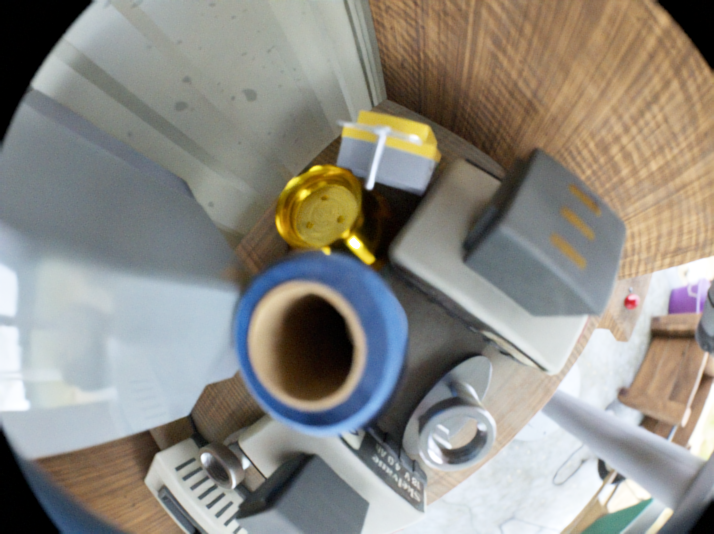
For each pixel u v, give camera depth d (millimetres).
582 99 58
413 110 175
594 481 734
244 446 107
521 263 62
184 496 92
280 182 212
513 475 907
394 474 106
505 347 111
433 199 107
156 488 98
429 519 942
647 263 85
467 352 144
